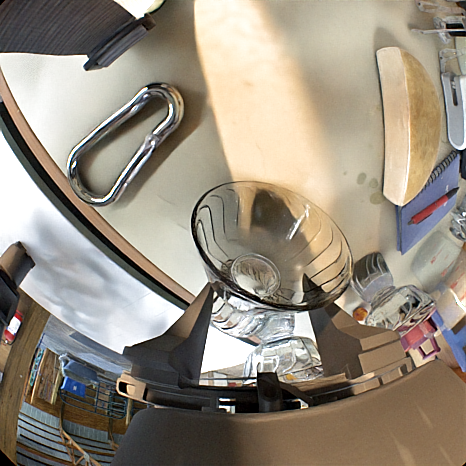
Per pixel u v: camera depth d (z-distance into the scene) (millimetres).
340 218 171
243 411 59
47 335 2199
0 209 134
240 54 90
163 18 66
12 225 154
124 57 78
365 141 129
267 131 122
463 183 165
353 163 140
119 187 119
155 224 153
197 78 97
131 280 234
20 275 160
